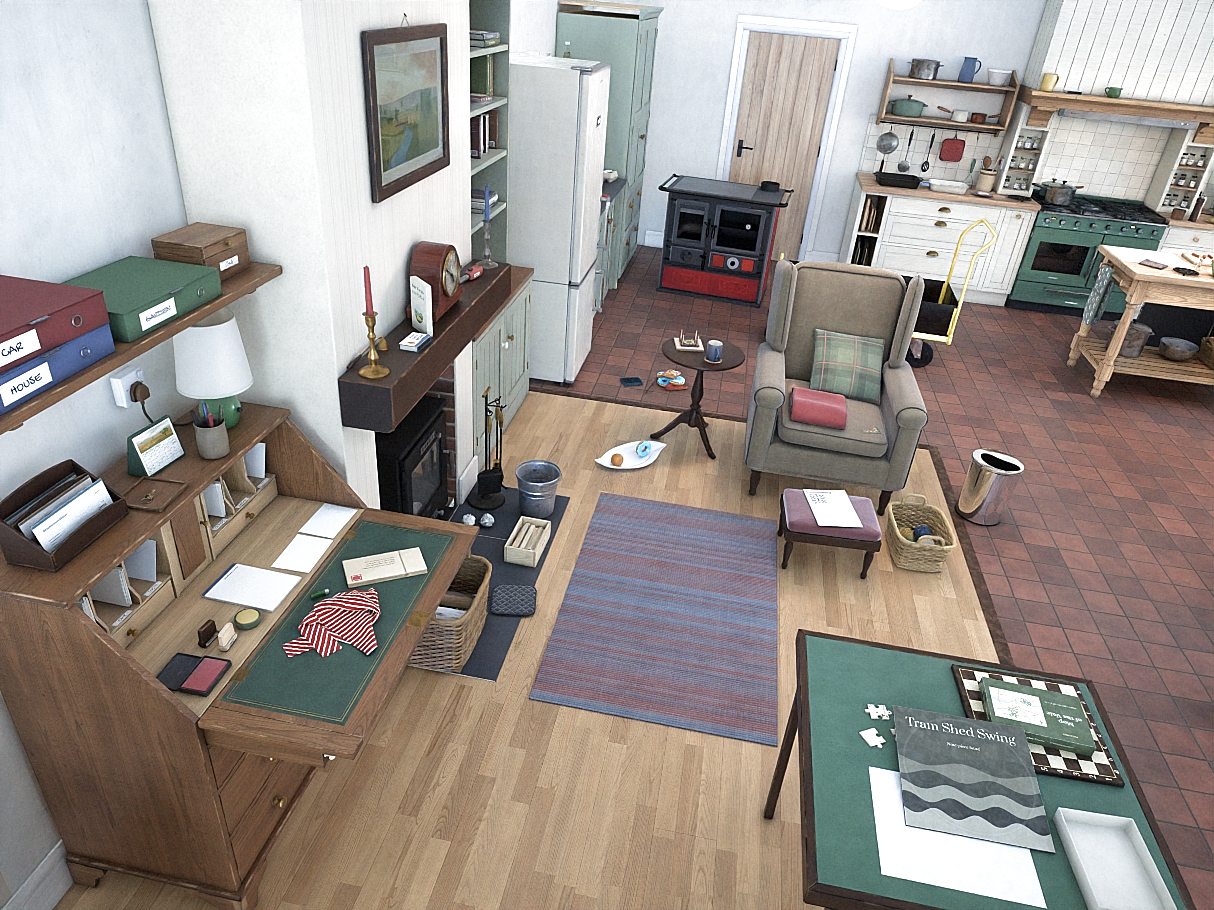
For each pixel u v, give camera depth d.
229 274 2.236
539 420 4.850
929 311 5.716
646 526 3.982
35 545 1.769
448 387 3.709
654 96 7.529
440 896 2.335
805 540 3.664
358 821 2.518
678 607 3.483
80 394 2.064
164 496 2.068
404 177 2.732
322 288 2.383
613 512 4.065
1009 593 3.746
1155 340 6.333
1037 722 2.045
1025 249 7.068
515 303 4.501
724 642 3.318
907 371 4.260
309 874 2.362
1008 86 6.888
